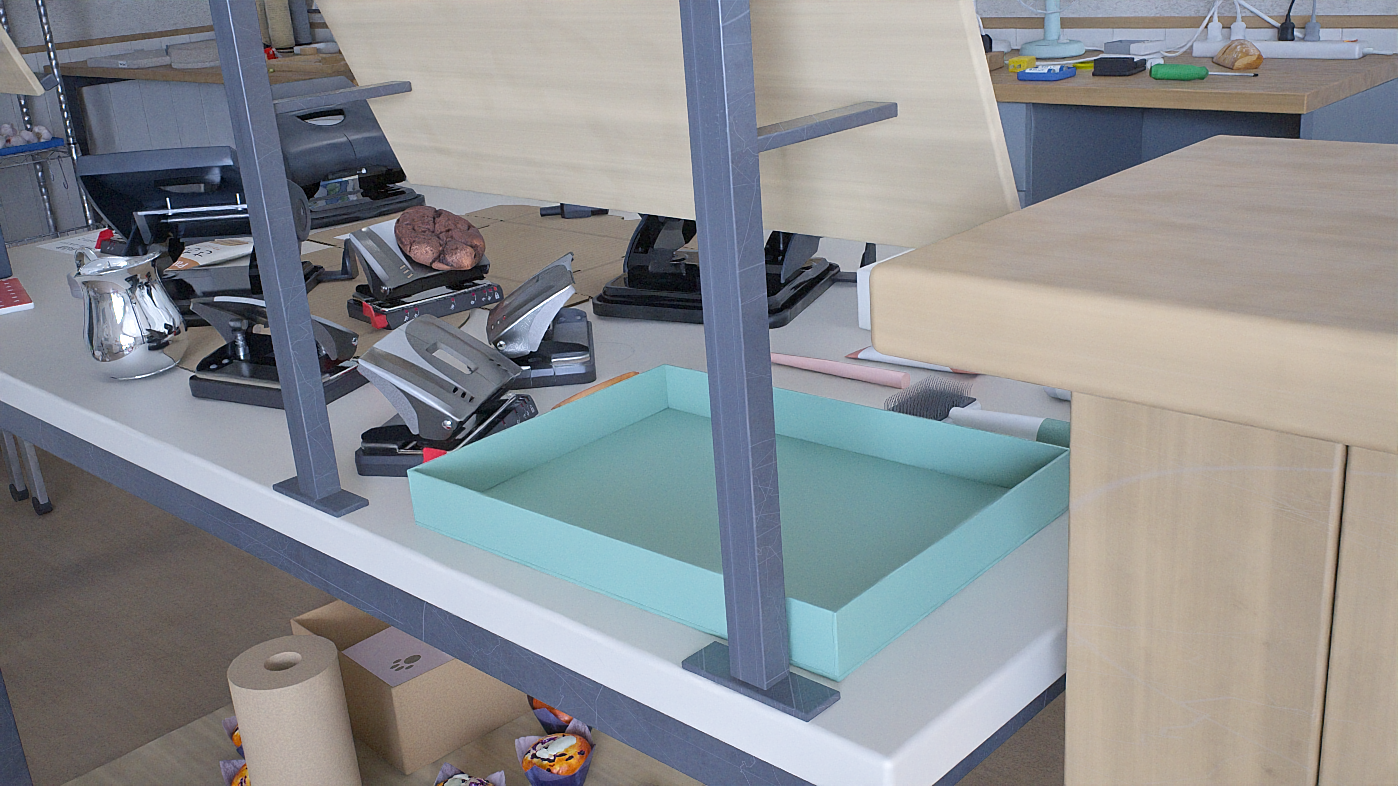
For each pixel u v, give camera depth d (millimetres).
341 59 3564
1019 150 2301
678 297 1077
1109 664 533
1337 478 449
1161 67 2128
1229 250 402
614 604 646
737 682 565
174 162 1134
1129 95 2123
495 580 679
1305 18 2350
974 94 527
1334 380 330
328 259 1379
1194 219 442
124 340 1020
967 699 550
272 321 759
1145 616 515
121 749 2023
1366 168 496
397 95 801
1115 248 414
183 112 4747
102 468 1086
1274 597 476
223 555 2645
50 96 4417
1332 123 2035
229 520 945
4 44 1157
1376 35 2283
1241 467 471
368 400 958
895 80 548
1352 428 330
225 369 982
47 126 4427
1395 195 453
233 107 719
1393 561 444
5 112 4327
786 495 743
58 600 2511
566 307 1147
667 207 703
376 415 926
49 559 2687
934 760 536
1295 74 2123
